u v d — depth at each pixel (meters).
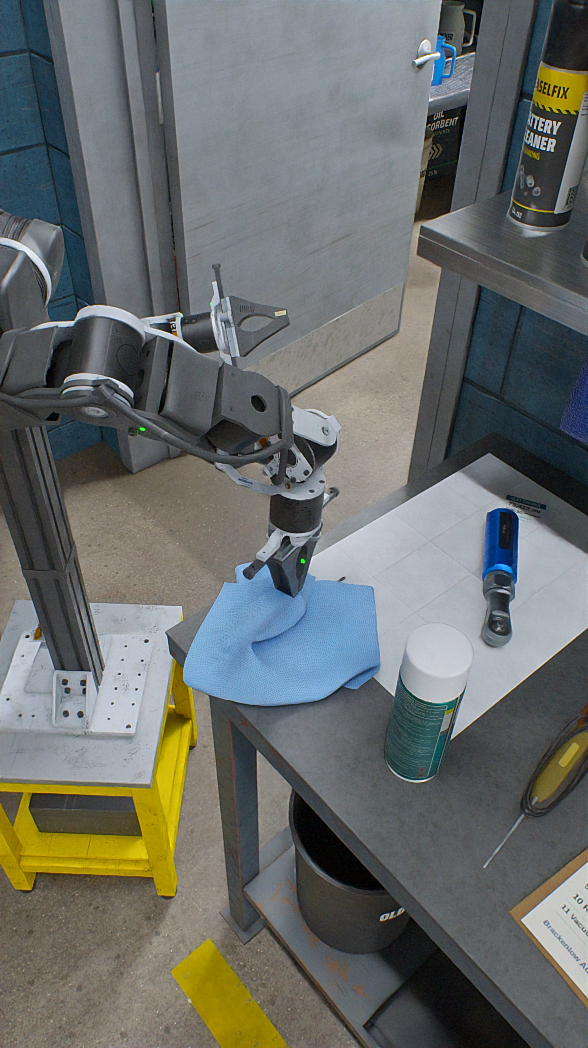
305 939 1.304
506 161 1.007
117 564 2.206
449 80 3.327
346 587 0.971
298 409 0.744
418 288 3.415
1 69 1.795
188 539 2.283
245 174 2.114
